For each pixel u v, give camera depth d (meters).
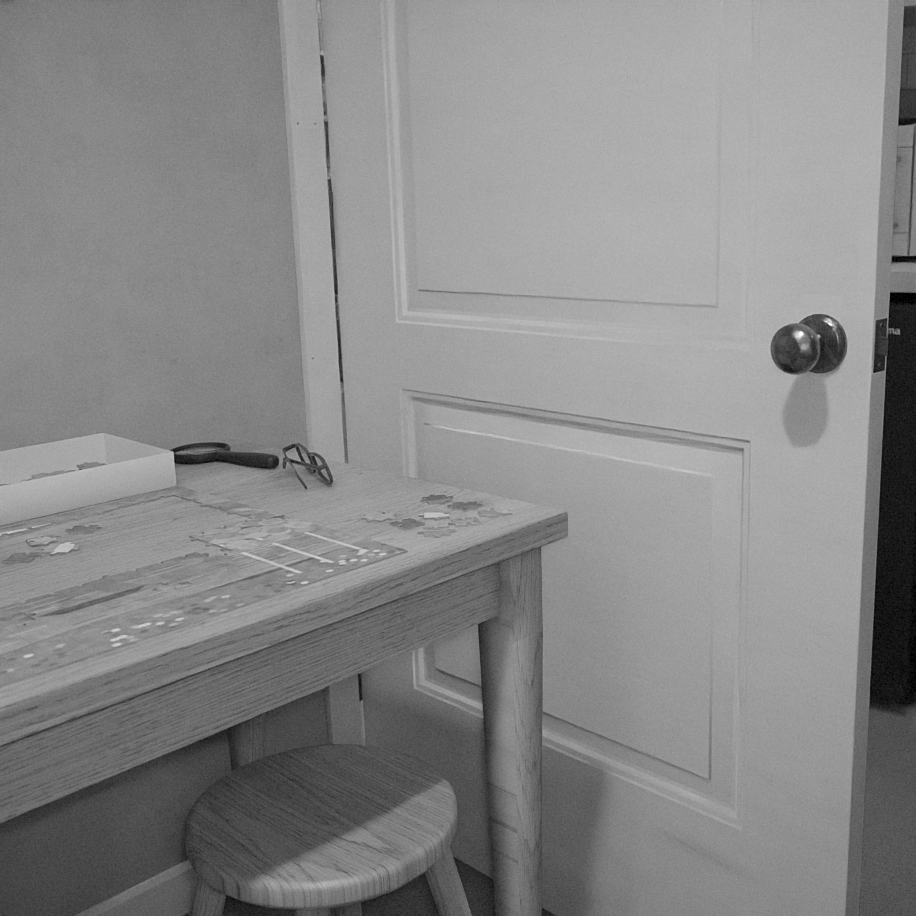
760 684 1.373
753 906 1.444
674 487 1.415
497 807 1.334
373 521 1.250
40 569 1.127
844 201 1.183
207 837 1.175
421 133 1.630
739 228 1.290
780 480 1.300
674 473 1.411
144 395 1.622
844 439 1.233
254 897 1.098
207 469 1.521
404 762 1.314
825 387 1.238
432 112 1.606
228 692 1.010
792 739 1.354
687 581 1.427
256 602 1.012
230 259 1.693
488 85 1.519
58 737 0.898
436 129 1.606
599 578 1.536
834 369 1.226
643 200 1.370
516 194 1.518
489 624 1.279
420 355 1.718
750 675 1.381
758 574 1.346
